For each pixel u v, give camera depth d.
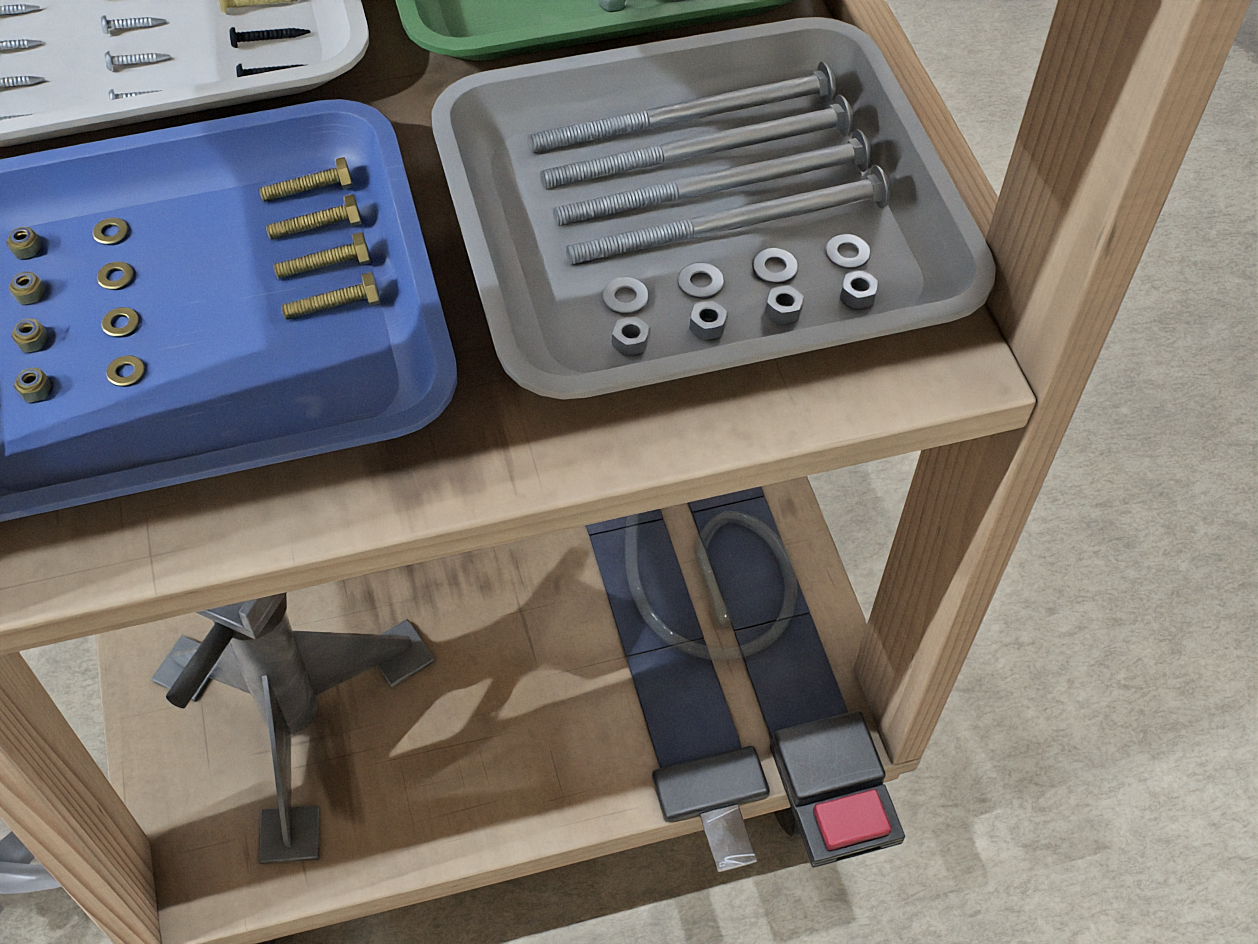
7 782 0.583
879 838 0.804
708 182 0.597
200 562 0.512
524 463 0.537
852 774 0.813
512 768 0.835
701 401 0.553
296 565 0.514
